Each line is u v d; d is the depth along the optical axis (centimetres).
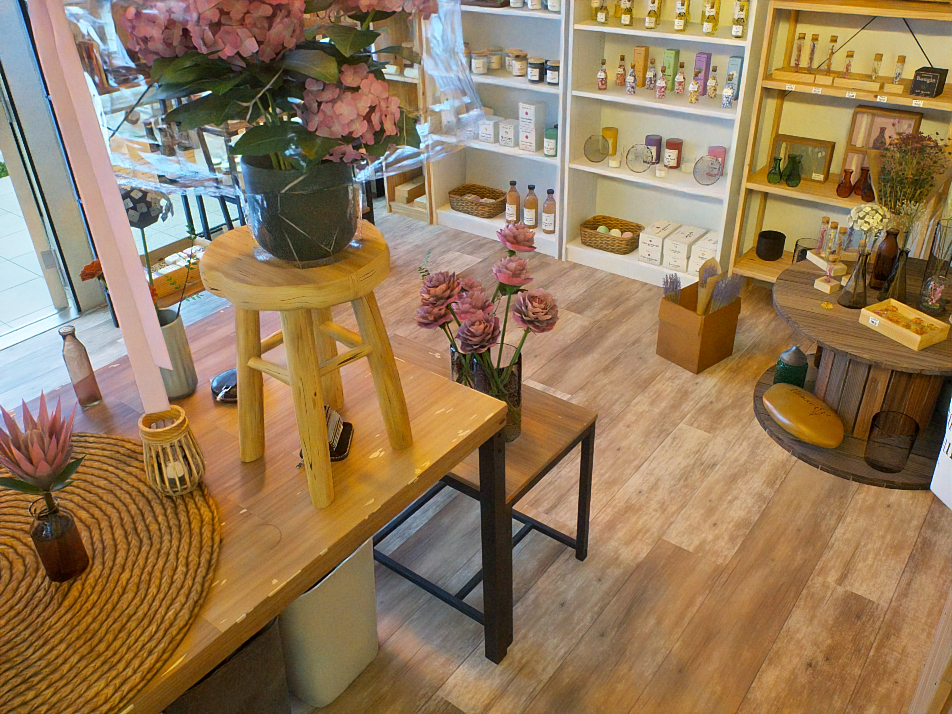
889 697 185.5
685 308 295.3
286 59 102.5
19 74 308.1
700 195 361.5
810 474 252.6
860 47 297.3
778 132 328.3
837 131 314.8
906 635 200.0
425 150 412.4
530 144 378.6
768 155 331.1
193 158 326.4
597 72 360.7
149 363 90.5
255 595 118.3
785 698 186.0
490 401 159.1
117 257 83.6
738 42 296.5
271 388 165.2
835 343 233.6
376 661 197.6
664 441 268.7
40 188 327.8
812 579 216.2
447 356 223.4
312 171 112.9
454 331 335.2
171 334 154.9
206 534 128.4
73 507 134.7
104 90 290.9
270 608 119.3
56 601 117.4
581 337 328.3
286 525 130.7
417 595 215.0
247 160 120.0
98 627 113.2
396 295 364.5
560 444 188.6
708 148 349.6
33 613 115.6
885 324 235.4
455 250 405.0
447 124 404.7
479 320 167.2
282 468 143.1
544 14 340.3
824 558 222.5
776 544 227.4
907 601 209.0
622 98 334.9
